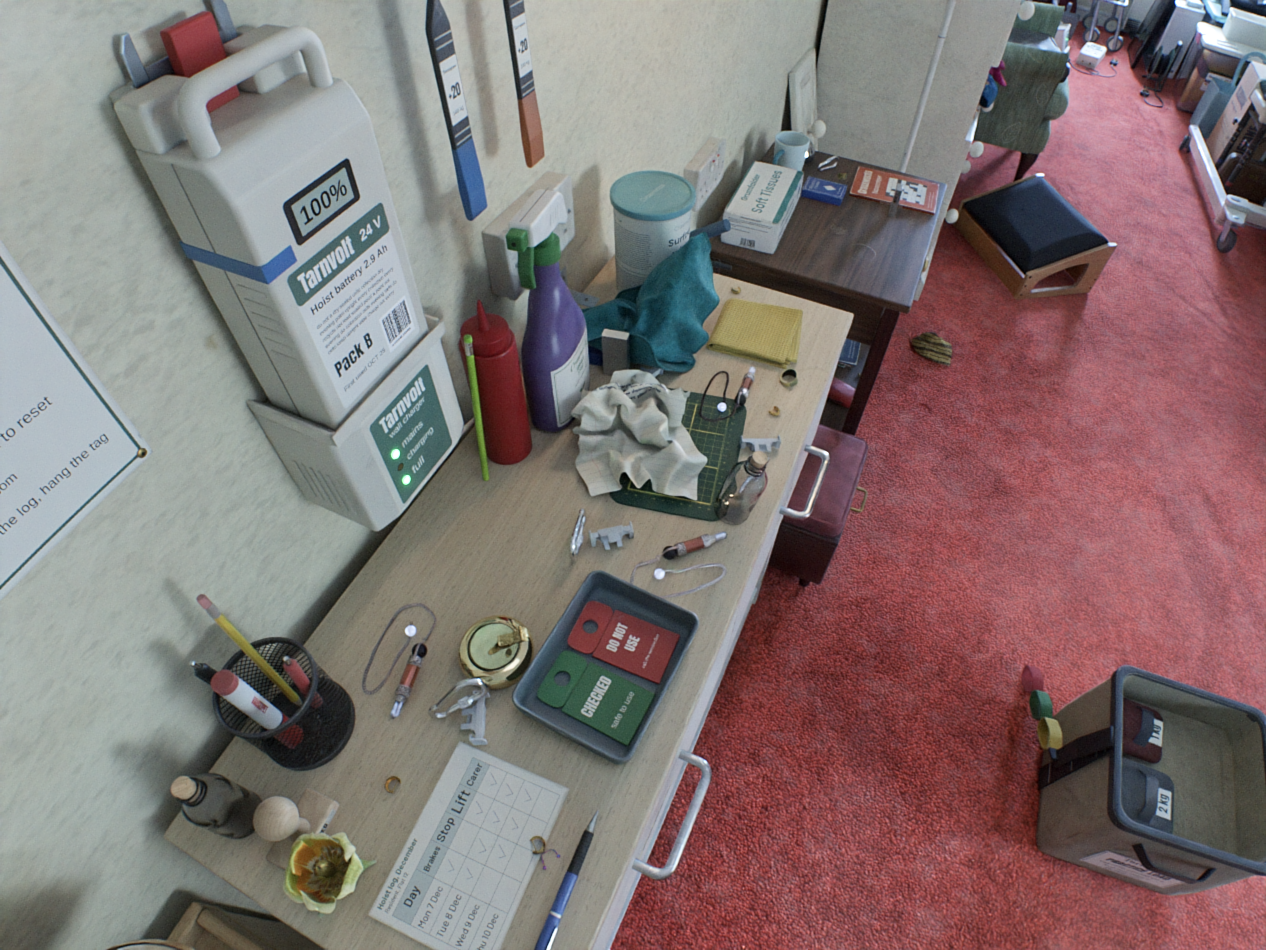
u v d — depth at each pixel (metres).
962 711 1.459
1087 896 1.230
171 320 0.425
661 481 0.747
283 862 0.506
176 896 0.595
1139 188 2.884
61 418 0.373
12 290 0.324
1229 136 2.929
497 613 0.662
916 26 1.712
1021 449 1.920
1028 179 2.486
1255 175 2.773
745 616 1.507
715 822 1.319
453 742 0.586
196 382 0.459
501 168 0.714
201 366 0.459
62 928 0.472
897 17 1.715
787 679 1.501
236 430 0.508
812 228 1.459
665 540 0.716
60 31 0.300
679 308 0.827
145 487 0.447
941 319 2.260
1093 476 1.866
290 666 0.484
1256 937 1.169
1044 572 1.675
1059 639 1.564
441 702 0.580
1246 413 2.038
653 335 0.838
